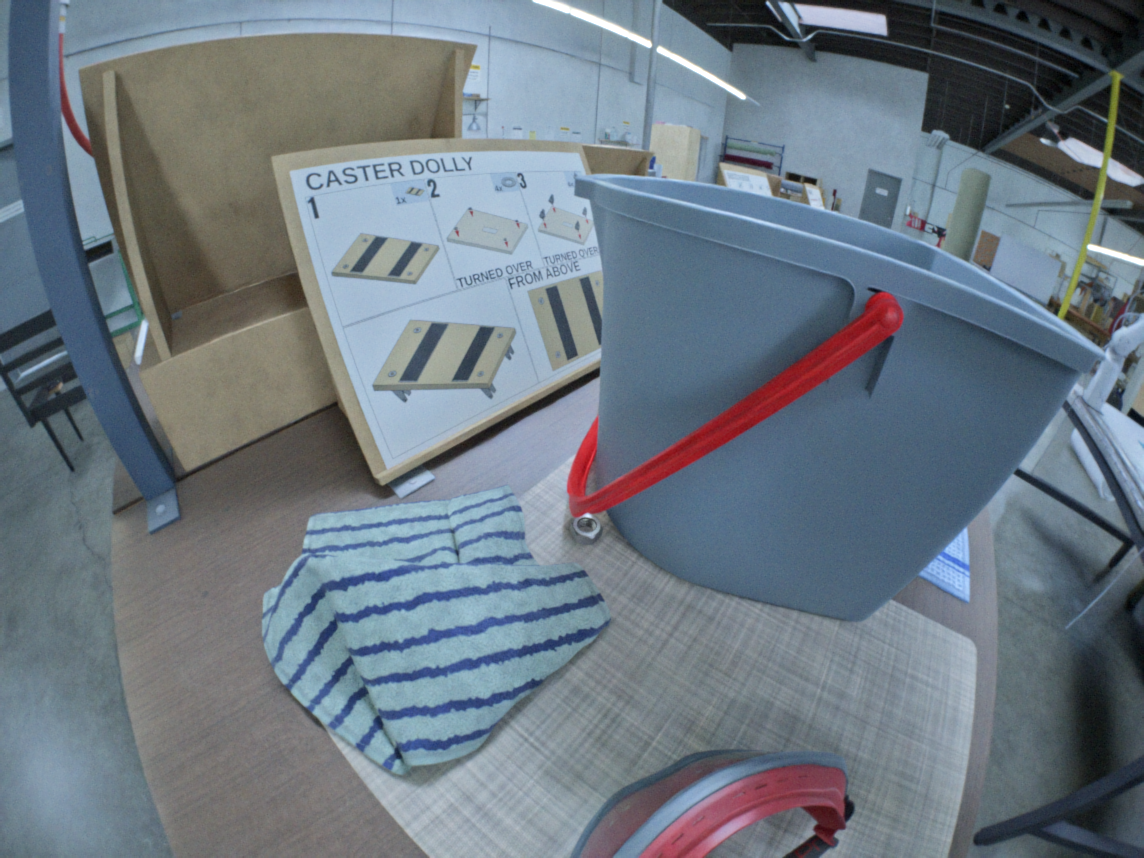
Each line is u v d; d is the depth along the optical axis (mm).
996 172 8421
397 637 212
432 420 409
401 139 463
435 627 217
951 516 180
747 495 235
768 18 6255
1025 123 4661
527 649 224
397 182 383
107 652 681
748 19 6493
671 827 115
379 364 373
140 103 197
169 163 265
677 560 296
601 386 332
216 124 276
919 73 5688
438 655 209
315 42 284
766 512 235
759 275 172
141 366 289
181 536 283
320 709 193
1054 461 1698
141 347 586
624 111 6851
